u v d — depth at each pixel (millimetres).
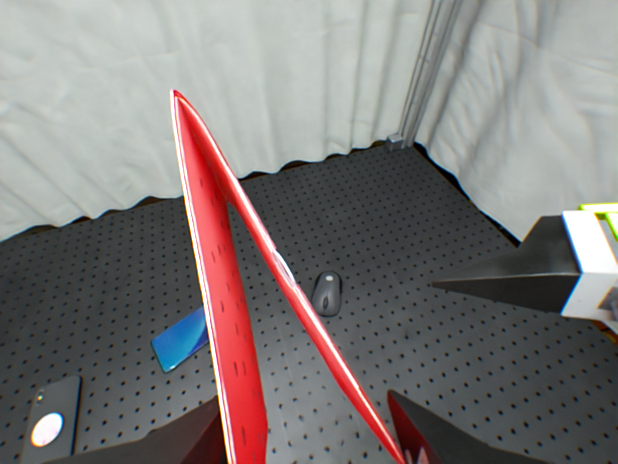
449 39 640
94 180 632
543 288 128
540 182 536
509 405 427
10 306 557
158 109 580
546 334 490
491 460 68
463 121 666
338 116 736
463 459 68
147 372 473
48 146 558
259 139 702
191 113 119
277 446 405
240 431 99
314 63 600
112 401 447
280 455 398
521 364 461
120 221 691
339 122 750
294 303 146
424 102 725
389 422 418
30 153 542
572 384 441
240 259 609
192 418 89
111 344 504
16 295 572
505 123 557
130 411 438
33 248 647
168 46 496
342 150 821
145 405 442
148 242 647
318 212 687
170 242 644
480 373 455
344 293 551
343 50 607
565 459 386
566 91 447
